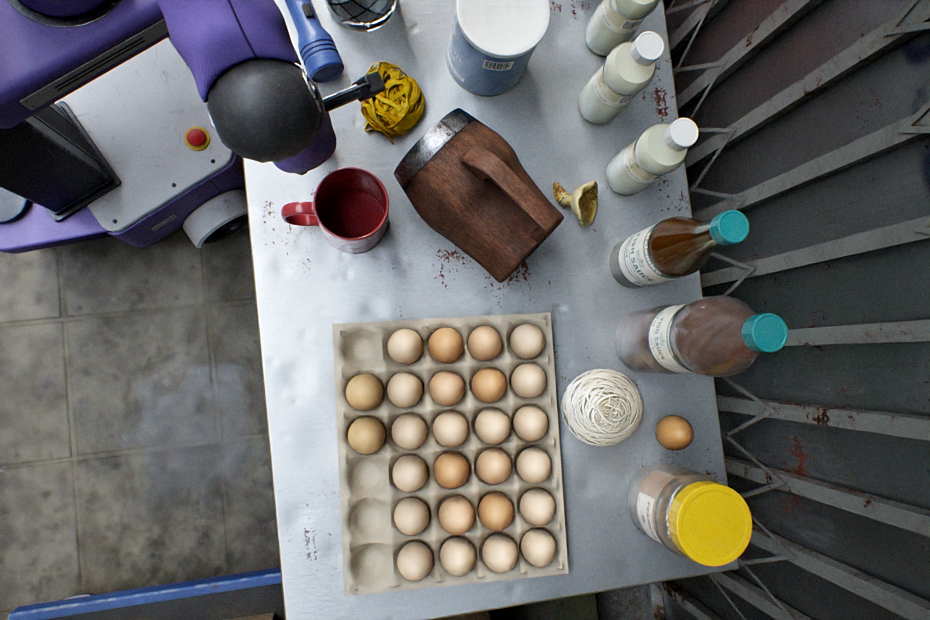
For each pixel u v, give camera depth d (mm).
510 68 806
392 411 811
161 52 1334
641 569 864
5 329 1492
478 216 755
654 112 914
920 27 690
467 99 882
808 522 1003
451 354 799
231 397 1542
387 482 809
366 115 854
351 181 809
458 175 740
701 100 1131
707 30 1141
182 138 1327
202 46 448
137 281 1536
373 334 822
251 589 1358
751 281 1087
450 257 863
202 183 1337
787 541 1040
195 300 1548
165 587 1356
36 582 1460
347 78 863
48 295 1509
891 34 729
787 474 1015
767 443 1088
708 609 1340
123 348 1521
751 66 1028
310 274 838
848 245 826
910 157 752
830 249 859
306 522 815
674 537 747
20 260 1507
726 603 1280
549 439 832
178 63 1337
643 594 1627
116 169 1306
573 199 850
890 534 840
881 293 814
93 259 1527
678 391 888
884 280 808
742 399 1107
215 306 1557
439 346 797
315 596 810
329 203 845
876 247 782
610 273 889
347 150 856
